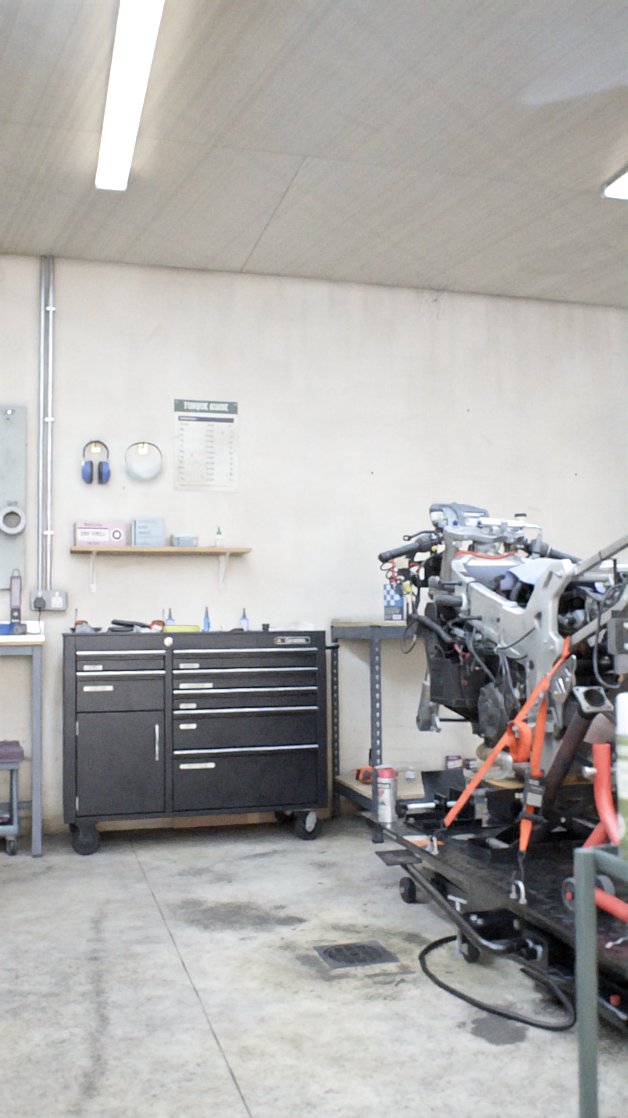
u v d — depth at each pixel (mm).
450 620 3193
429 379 4873
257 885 3379
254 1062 1991
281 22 2697
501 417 4966
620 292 4969
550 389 5051
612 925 2146
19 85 2993
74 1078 1922
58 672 4313
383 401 4800
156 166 3552
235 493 4575
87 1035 2129
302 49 2828
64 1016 2236
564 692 2465
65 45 2788
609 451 5122
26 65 2885
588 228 4152
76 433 4397
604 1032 2112
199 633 3977
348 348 4769
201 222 4058
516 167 3586
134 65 2806
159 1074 1939
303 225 4100
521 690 2739
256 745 4015
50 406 4352
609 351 5160
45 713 4288
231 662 4008
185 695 3919
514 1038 2091
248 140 3367
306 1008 2276
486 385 4955
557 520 5016
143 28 2629
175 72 2939
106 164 3416
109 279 4478
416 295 4882
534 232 4194
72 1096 1846
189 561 4498
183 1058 2012
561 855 2809
